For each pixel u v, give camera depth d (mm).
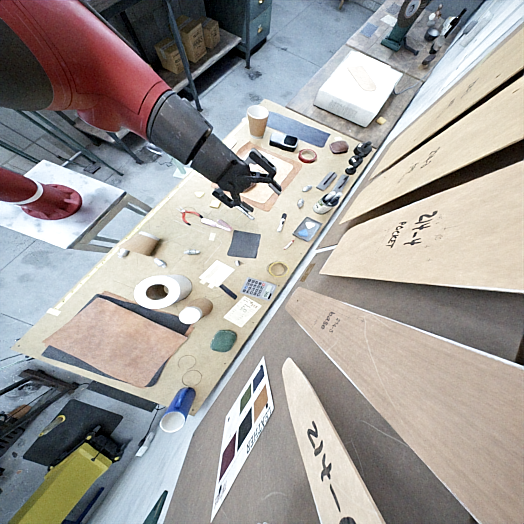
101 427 1164
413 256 156
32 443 1108
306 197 706
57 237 530
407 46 974
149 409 1214
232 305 591
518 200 111
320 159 750
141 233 528
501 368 74
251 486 192
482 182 144
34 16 90
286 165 717
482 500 59
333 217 729
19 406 1135
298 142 753
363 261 221
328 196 589
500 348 104
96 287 551
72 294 538
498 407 68
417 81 923
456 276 113
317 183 726
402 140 432
